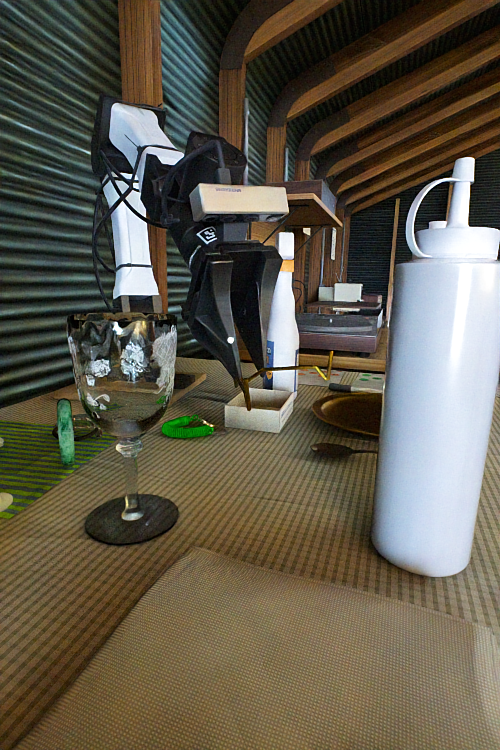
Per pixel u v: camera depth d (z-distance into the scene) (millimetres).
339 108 2520
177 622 210
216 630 206
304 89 2012
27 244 825
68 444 395
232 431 544
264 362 427
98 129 629
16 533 318
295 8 1423
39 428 538
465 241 238
